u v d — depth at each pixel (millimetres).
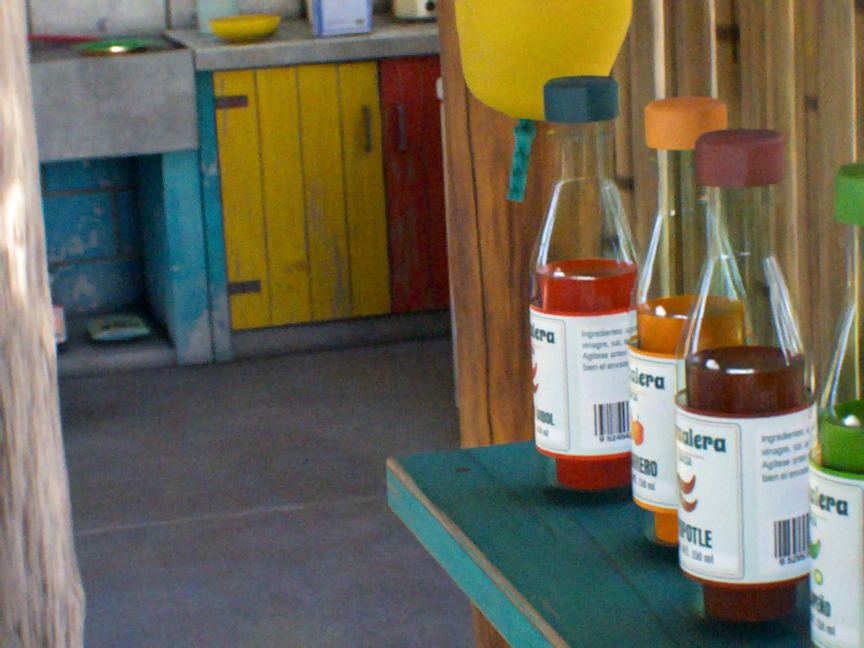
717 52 1208
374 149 6765
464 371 1540
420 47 6707
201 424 6141
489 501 971
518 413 1497
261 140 6682
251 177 6696
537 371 955
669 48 1277
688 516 800
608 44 1137
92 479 5702
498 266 1481
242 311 6768
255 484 5594
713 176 774
